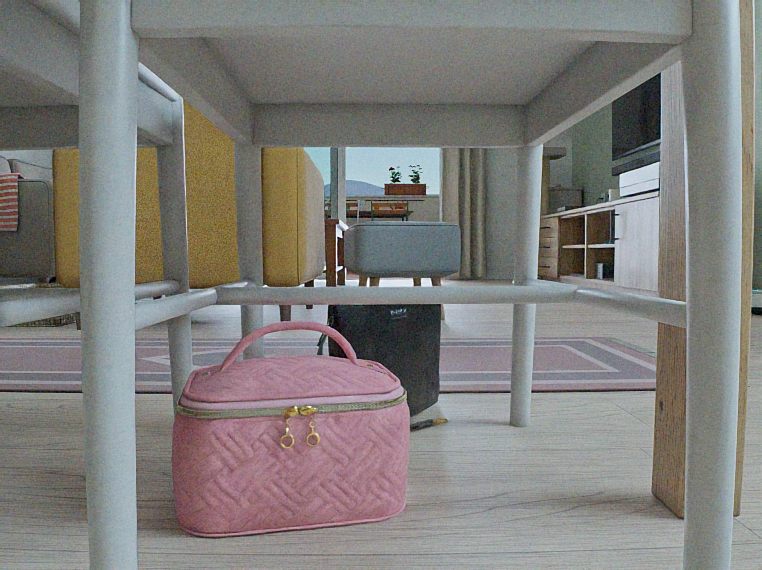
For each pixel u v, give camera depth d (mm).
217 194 1729
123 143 342
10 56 396
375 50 537
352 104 732
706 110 348
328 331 570
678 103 511
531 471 634
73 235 1734
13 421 813
